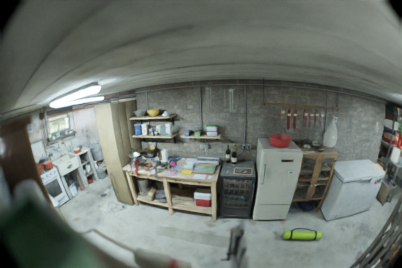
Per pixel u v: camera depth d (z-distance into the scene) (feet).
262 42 1.706
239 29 1.342
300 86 6.398
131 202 8.308
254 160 8.088
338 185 5.266
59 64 1.301
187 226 6.997
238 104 7.485
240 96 7.352
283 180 5.932
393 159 3.976
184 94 7.965
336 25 0.739
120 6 0.688
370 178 4.256
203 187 9.320
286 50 1.904
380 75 1.384
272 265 4.245
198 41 1.747
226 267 4.553
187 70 4.154
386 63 0.785
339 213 5.284
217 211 8.061
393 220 0.896
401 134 4.818
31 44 0.484
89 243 0.239
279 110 7.067
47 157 6.853
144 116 8.410
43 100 3.615
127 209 8.008
